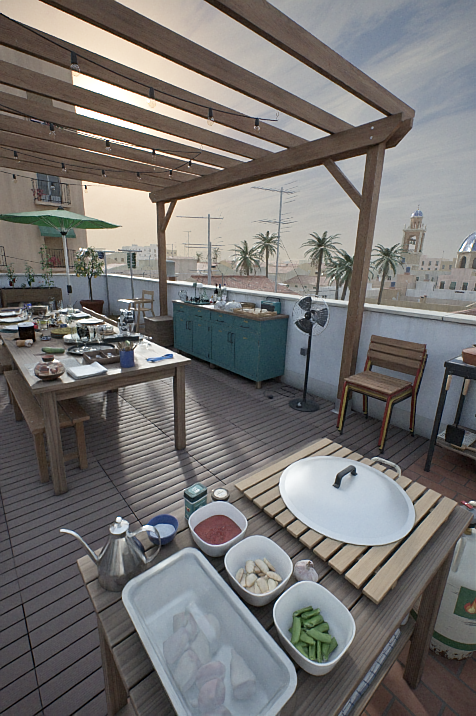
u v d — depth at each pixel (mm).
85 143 3517
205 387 3981
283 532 914
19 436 2770
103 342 2925
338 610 662
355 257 2998
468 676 1219
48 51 1954
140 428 2958
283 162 3405
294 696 566
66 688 1151
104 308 8902
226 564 748
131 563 743
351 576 761
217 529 875
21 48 1876
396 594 749
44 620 1365
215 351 4482
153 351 2680
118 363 2340
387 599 737
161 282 5952
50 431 1968
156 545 865
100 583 746
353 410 3465
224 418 3197
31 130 3205
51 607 1417
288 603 683
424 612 1103
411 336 2918
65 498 2067
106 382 2142
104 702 1118
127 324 2763
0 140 3464
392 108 2525
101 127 3126
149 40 1815
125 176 4823
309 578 748
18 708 1096
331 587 761
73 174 4848
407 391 2726
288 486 1045
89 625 1352
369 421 3225
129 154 3822
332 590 754
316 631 635
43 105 2813
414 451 2717
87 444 2676
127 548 745
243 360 4044
